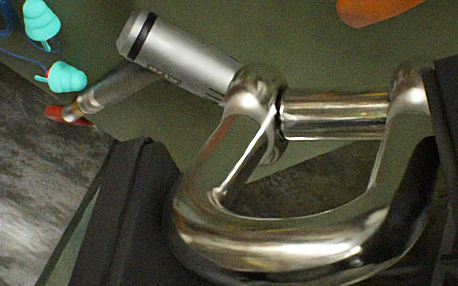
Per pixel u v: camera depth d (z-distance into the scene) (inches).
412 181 3.68
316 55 20.66
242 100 4.90
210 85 21.49
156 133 28.53
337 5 17.40
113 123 29.24
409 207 3.53
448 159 3.29
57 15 24.11
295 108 4.96
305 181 109.40
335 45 19.98
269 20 20.16
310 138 5.04
